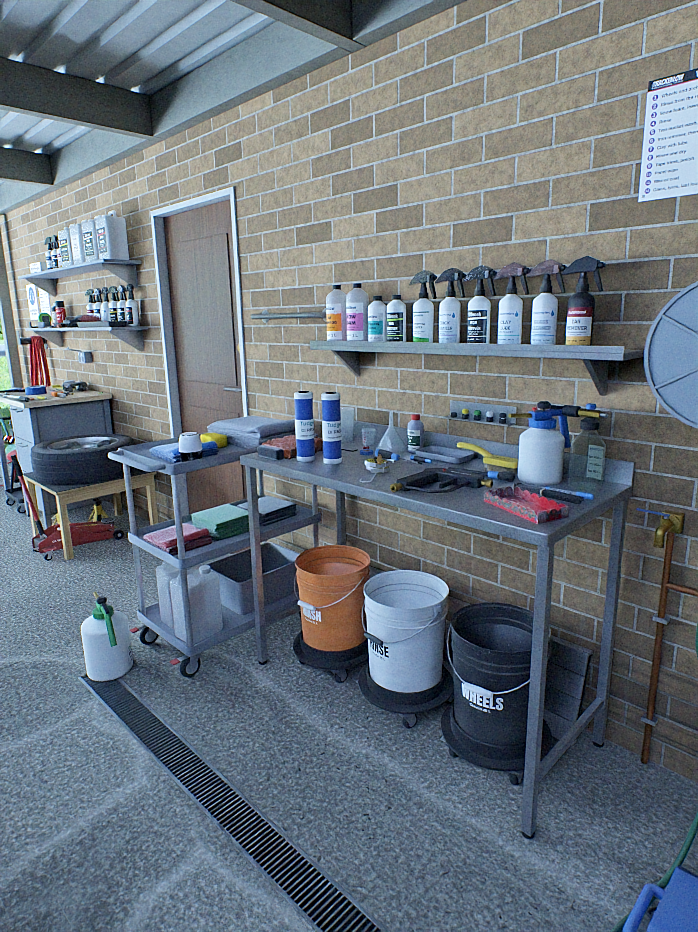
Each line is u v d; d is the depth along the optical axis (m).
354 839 1.600
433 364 2.177
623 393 1.712
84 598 3.039
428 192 2.059
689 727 1.747
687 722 1.749
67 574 3.334
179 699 2.211
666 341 1.378
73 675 2.375
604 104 1.609
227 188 2.845
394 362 2.309
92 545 3.762
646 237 1.595
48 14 2.293
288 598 2.723
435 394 2.195
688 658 1.714
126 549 3.684
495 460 1.880
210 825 1.654
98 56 2.606
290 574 2.720
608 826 1.622
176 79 2.877
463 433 2.137
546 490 1.647
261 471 2.924
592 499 1.610
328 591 2.191
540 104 1.731
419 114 2.028
